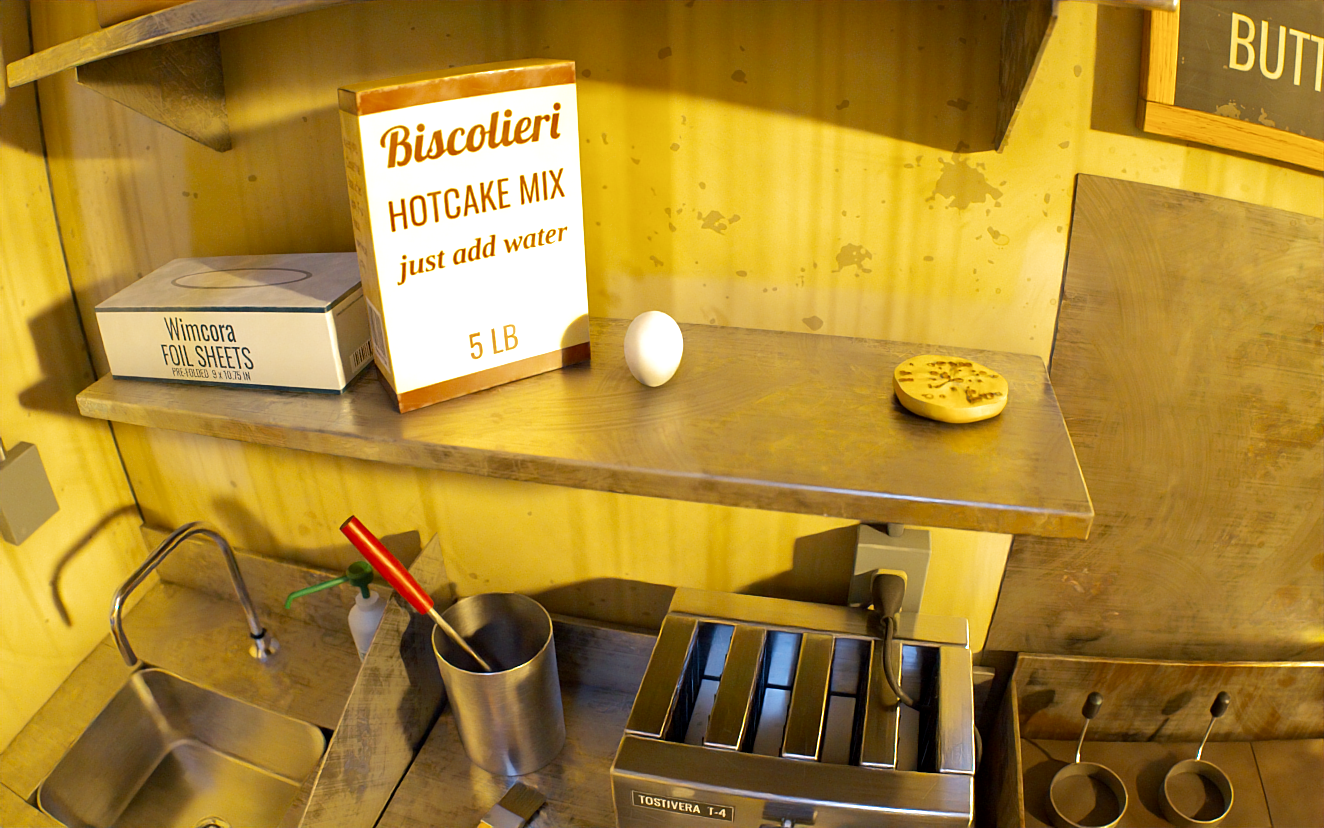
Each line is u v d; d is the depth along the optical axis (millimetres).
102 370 977
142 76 618
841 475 524
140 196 825
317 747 922
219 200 802
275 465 962
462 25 660
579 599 936
